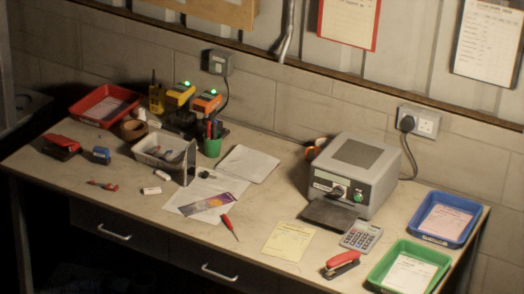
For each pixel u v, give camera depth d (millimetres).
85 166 3684
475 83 3503
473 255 3682
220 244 3341
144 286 4071
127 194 3551
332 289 3184
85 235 4757
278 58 3740
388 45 3596
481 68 3373
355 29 3532
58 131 3874
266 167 3723
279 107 3874
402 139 3676
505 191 3573
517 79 3422
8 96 4001
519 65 3396
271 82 3838
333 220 3423
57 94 4415
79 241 4773
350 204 3473
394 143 3701
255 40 3859
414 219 3442
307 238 3387
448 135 3578
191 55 3962
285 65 3774
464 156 3586
